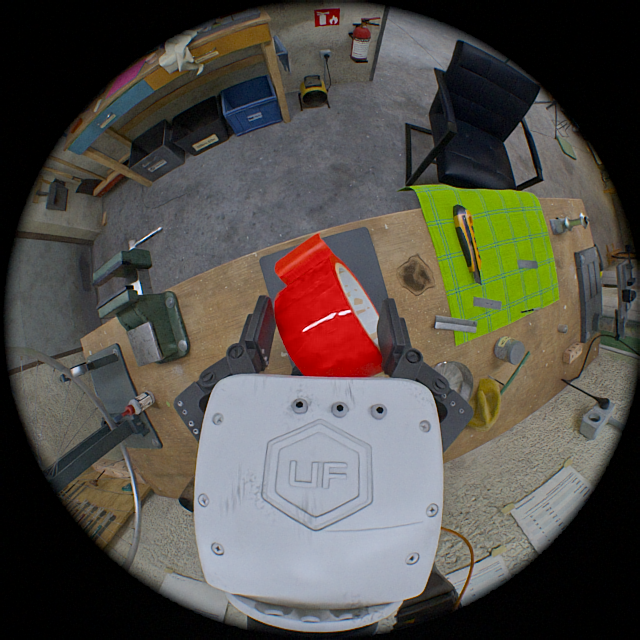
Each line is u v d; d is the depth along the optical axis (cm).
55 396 64.6
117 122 66.8
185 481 52.4
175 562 27.0
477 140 77.3
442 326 44.6
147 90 44.4
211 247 131.4
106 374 47.1
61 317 92.1
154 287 134.8
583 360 46.3
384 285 44.1
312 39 64.1
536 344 45.7
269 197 127.4
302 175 125.4
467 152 77.6
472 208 41.8
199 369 47.2
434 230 42.8
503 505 28.2
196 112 99.4
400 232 43.2
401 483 6.4
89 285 126.5
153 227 129.3
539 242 42.0
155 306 40.1
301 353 14.9
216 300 45.3
